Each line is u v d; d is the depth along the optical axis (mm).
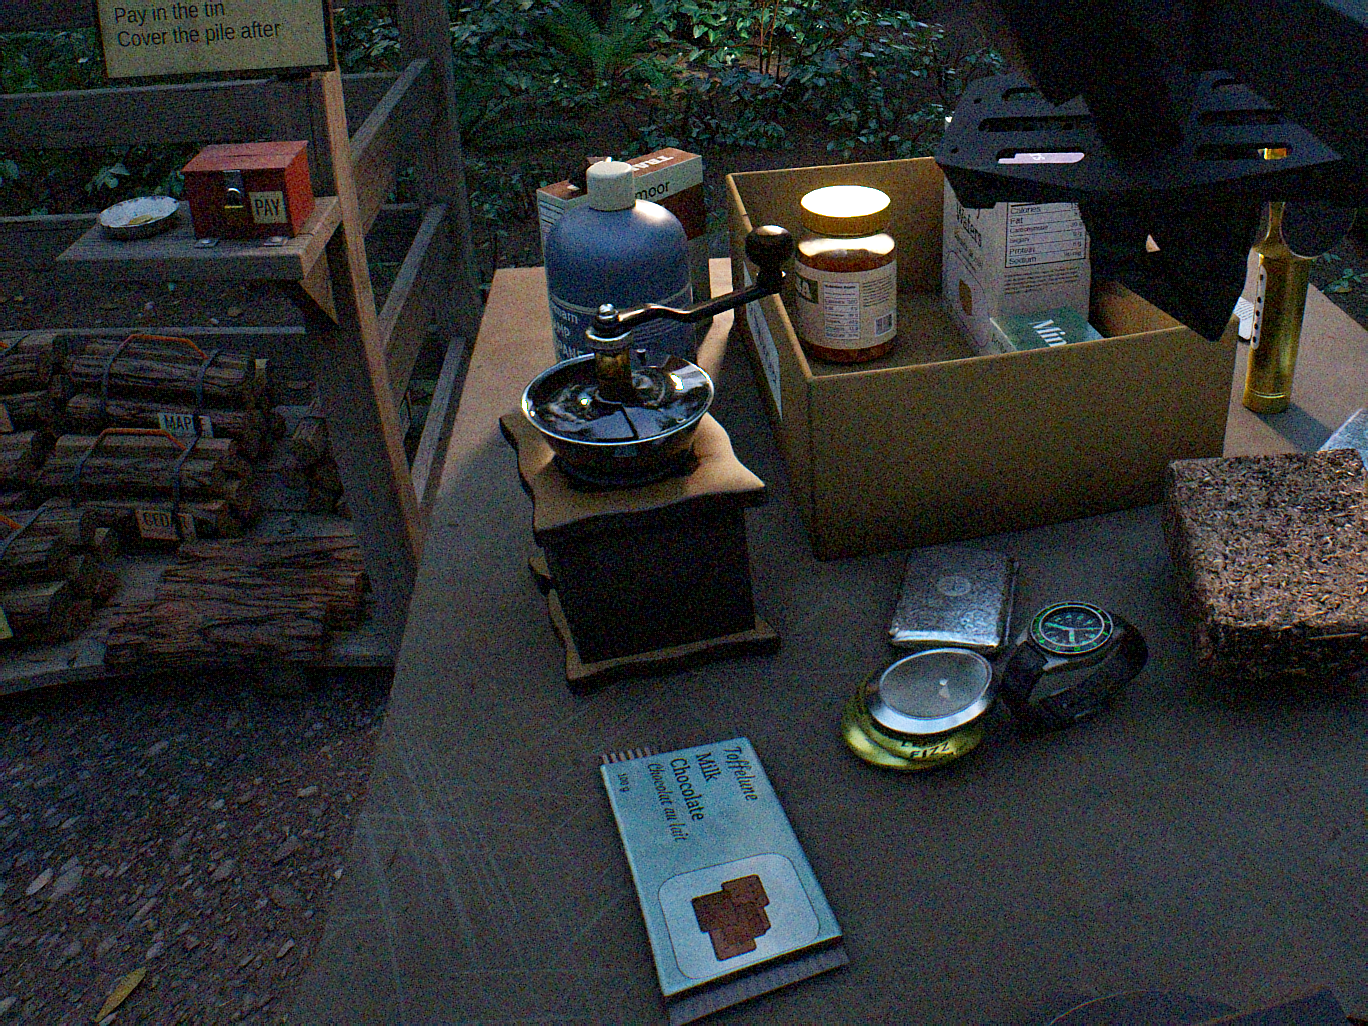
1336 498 615
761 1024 384
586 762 516
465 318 2380
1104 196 406
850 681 589
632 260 765
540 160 4135
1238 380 908
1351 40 163
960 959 411
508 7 4930
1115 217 409
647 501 562
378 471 1554
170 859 1368
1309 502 615
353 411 1525
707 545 585
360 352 1506
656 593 579
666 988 388
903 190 1036
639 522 556
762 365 857
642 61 5149
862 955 413
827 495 684
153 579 1750
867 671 597
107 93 2134
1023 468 714
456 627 609
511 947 410
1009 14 246
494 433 824
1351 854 451
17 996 1254
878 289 922
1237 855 457
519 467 585
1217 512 613
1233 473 647
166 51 1349
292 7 1372
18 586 1580
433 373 2427
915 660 561
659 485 576
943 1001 393
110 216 1302
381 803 475
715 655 597
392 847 452
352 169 1523
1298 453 659
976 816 490
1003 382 694
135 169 3960
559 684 572
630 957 409
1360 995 392
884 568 690
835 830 481
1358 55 161
